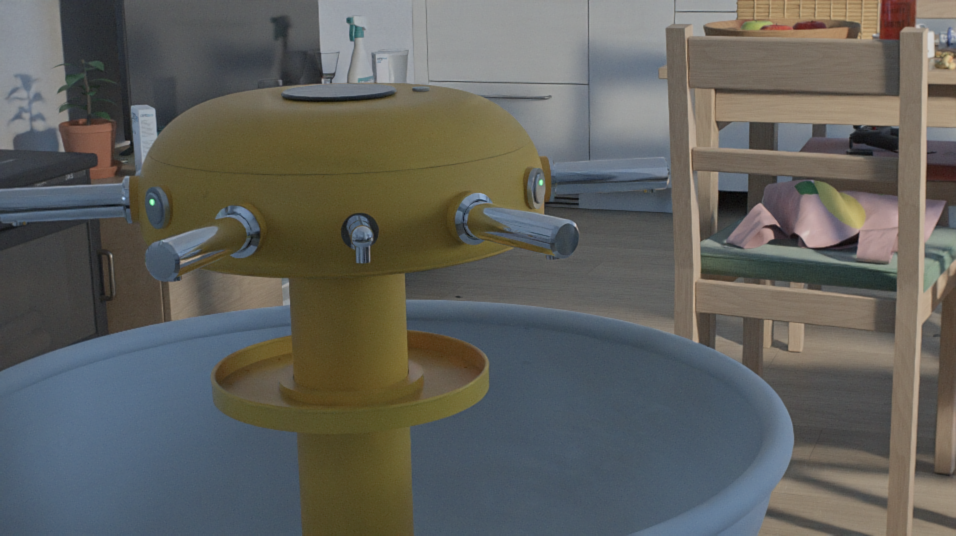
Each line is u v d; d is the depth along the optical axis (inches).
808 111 112.79
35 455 70.02
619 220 205.26
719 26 121.33
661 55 201.99
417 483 77.54
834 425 123.38
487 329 79.11
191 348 77.41
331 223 53.27
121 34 134.00
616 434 74.50
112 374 74.60
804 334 149.41
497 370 79.00
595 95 206.48
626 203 211.23
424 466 78.14
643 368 73.90
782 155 96.44
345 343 60.21
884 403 128.46
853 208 106.87
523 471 76.46
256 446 77.93
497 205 53.60
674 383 72.10
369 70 168.44
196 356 77.59
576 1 204.46
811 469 113.97
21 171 116.53
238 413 59.17
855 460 115.59
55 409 71.74
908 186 93.06
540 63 208.23
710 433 69.08
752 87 95.70
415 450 78.71
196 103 145.77
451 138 55.45
